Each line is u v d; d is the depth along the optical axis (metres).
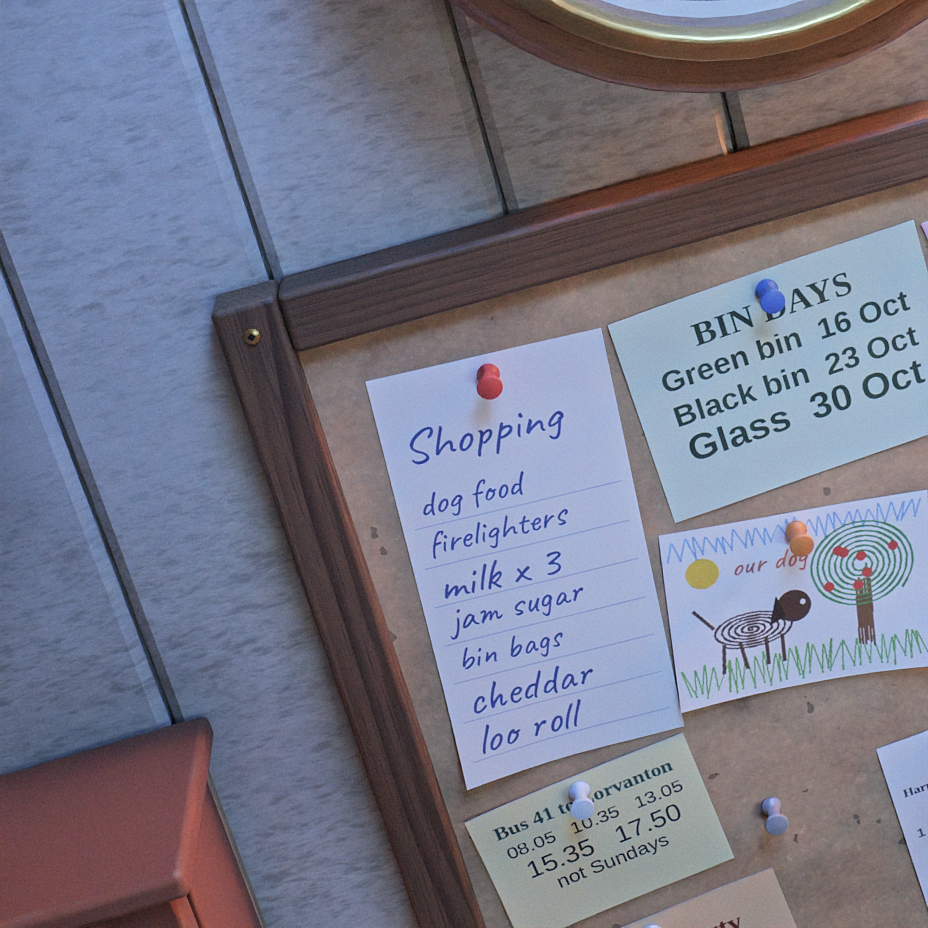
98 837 0.713
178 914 0.696
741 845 0.822
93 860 0.701
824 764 0.817
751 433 0.766
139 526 0.750
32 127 0.699
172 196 0.715
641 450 0.761
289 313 0.712
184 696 0.774
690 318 0.747
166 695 0.776
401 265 0.714
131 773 0.748
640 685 0.790
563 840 0.805
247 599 0.767
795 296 0.752
